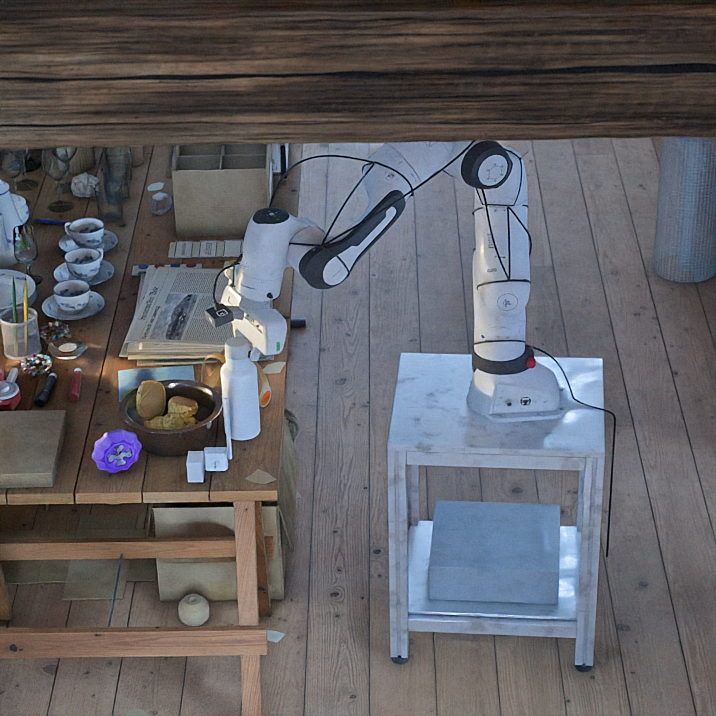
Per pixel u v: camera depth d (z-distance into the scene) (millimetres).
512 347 4202
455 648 4567
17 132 2374
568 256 6256
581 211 6533
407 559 4381
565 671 4488
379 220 3804
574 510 5040
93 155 5143
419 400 4339
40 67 2329
